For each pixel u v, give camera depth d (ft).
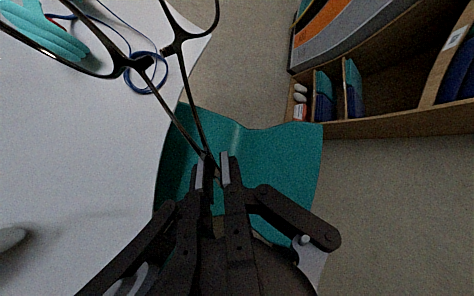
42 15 0.569
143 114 0.756
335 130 3.244
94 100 0.636
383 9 2.265
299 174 1.357
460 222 1.994
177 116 1.676
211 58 3.332
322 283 2.872
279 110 4.411
